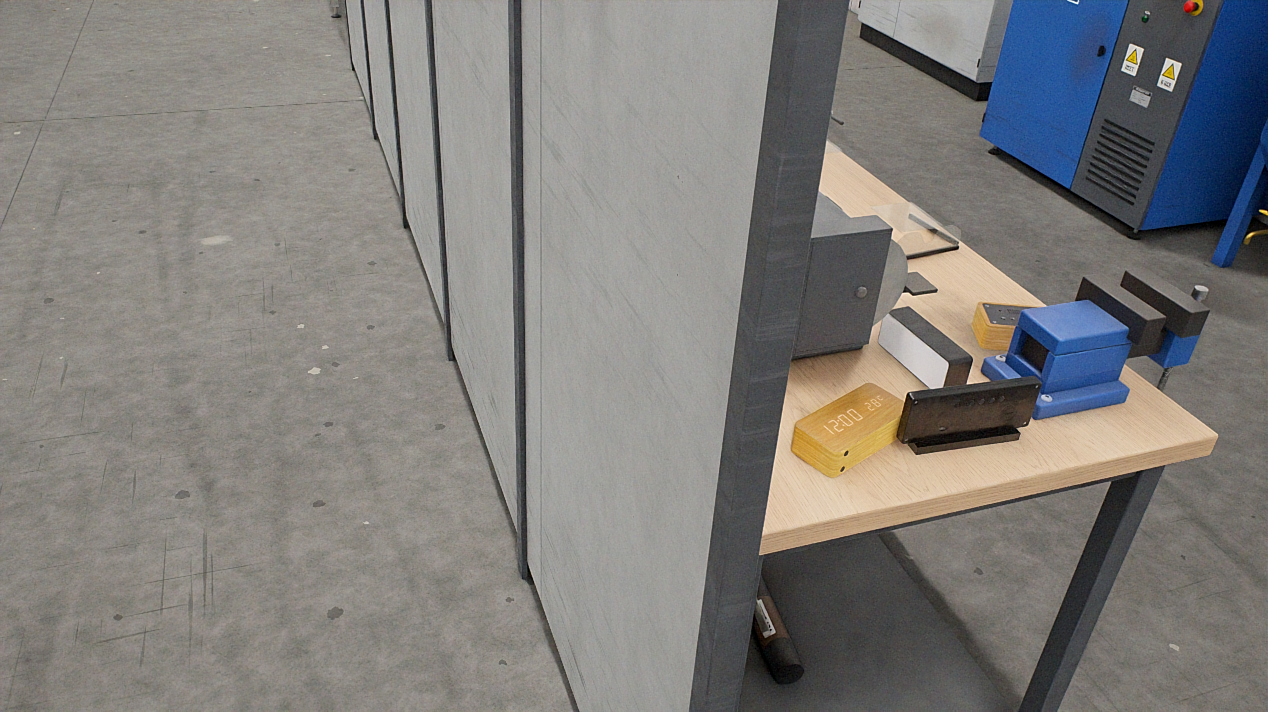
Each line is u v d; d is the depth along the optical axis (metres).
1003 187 4.199
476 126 2.021
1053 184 4.253
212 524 2.288
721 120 0.883
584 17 1.226
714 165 0.912
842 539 1.197
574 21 1.268
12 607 2.057
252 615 2.069
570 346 1.526
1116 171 3.804
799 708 1.701
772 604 1.836
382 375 2.822
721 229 0.917
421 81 2.709
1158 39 3.541
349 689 1.927
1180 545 2.383
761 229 0.824
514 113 1.618
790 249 0.824
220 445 2.528
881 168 4.314
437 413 2.684
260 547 2.234
